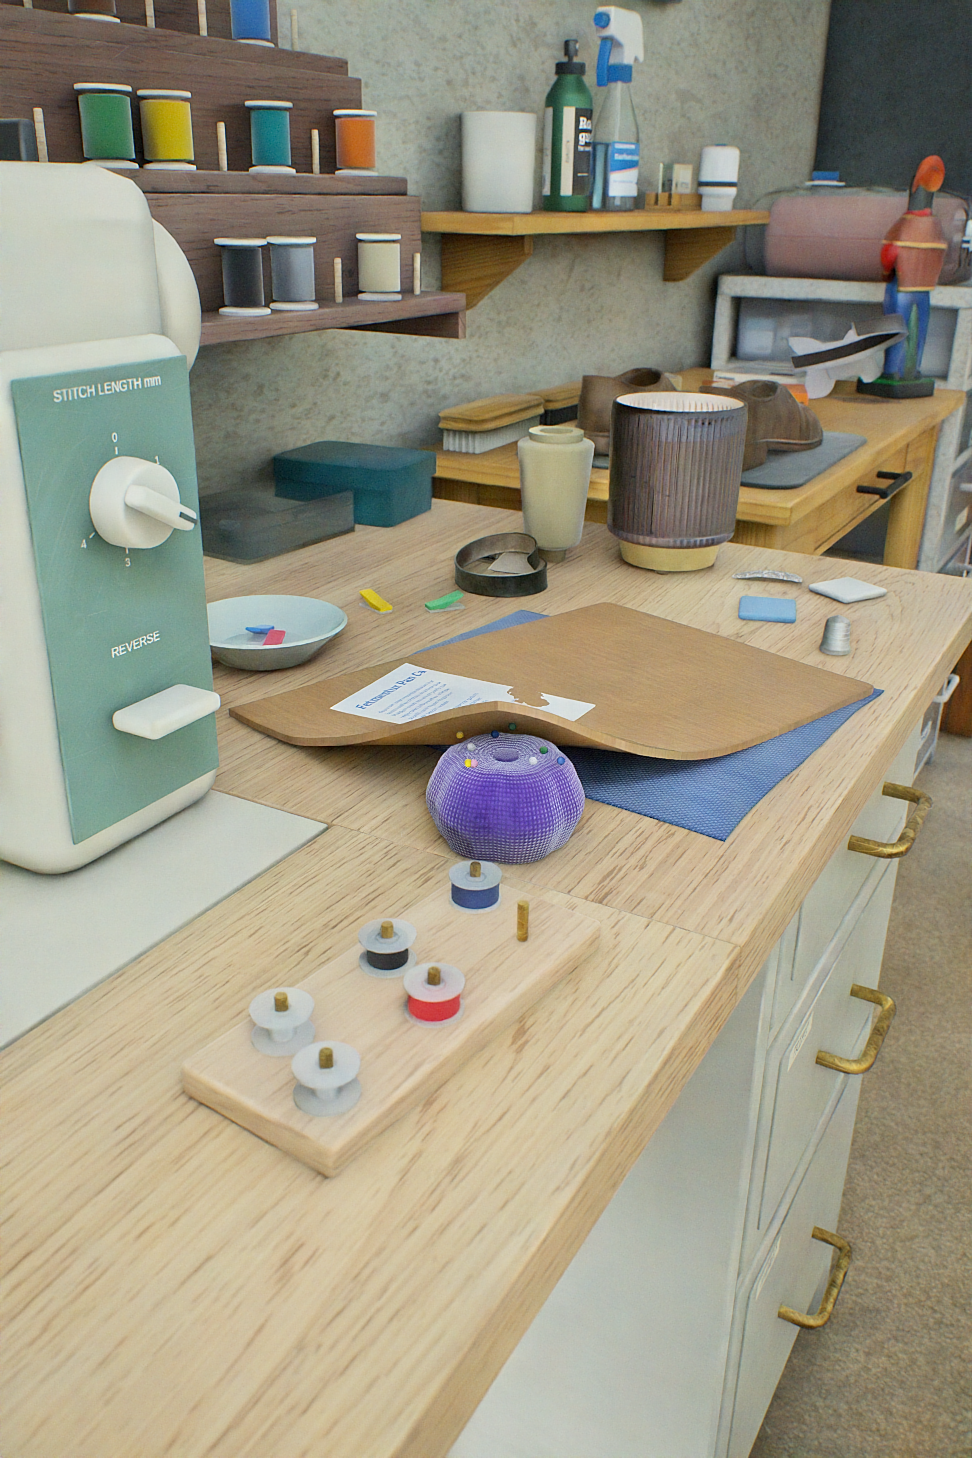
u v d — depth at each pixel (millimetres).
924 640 797
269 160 867
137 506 451
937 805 2246
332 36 1080
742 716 662
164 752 525
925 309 1656
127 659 494
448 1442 308
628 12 1393
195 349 531
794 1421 1113
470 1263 329
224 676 718
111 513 455
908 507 1801
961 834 2145
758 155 2052
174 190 778
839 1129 1017
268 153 865
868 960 958
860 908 882
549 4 1381
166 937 471
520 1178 357
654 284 1793
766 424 1217
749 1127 708
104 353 459
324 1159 353
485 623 814
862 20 2195
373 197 936
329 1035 397
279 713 656
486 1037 409
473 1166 361
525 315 1481
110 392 457
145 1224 339
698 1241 755
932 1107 1500
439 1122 378
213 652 714
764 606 839
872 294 1836
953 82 2159
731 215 1659
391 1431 284
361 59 1120
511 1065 403
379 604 829
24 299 430
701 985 446
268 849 532
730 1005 474
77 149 760
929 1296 1242
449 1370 299
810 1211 970
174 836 541
